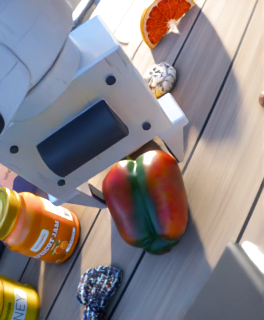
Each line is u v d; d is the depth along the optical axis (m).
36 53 0.155
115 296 0.344
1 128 0.153
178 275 0.309
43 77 0.178
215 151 0.343
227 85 0.368
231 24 0.404
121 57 0.195
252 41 0.369
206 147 0.352
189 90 0.404
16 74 0.150
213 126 0.357
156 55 0.476
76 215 0.441
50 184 0.255
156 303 0.310
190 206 0.334
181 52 0.443
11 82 0.150
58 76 0.183
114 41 0.192
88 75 0.197
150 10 0.452
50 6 0.155
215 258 0.292
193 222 0.324
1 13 0.133
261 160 0.303
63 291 0.397
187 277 0.302
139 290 0.329
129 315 0.322
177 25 0.476
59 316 0.383
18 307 0.385
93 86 0.204
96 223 0.411
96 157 0.252
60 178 0.255
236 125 0.338
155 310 0.307
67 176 0.256
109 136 0.218
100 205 0.327
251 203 0.292
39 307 0.413
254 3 0.392
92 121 0.213
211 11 0.440
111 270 0.352
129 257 0.356
